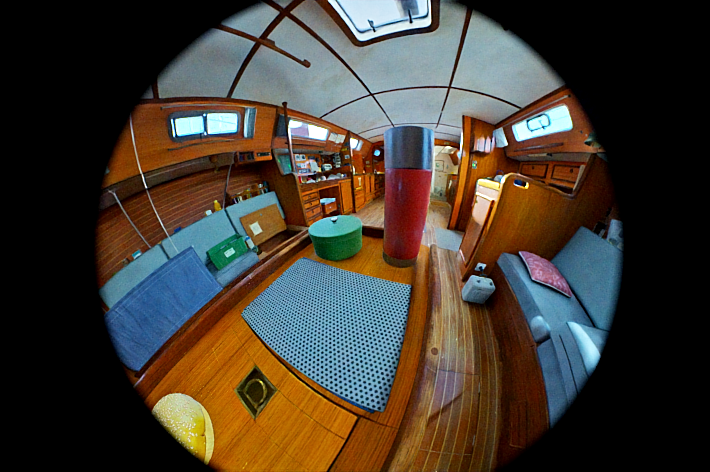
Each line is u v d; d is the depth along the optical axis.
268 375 0.096
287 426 0.050
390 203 0.202
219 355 0.096
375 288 0.212
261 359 0.111
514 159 0.871
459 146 2.116
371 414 0.069
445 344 0.596
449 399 0.321
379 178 4.075
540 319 0.224
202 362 0.075
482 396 0.261
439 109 1.022
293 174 1.203
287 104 0.787
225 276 0.696
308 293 0.208
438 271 0.195
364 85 0.734
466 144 1.166
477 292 0.720
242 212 1.106
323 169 2.227
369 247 0.335
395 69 0.487
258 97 0.524
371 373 0.104
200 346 0.094
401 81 0.636
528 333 0.262
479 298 0.733
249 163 0.988
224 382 0.068
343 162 2.355
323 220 0.344
